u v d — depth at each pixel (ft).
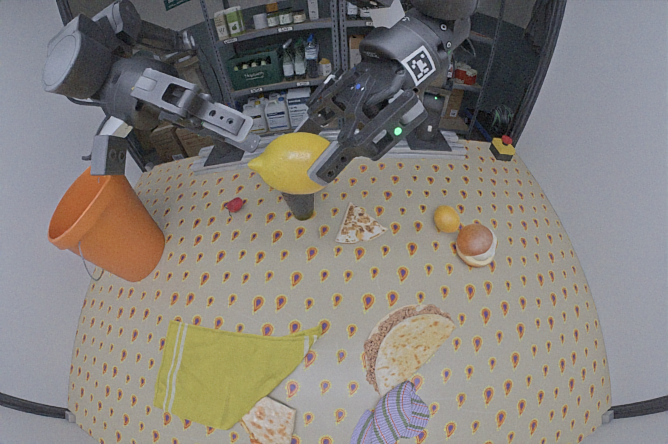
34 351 0.703
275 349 1.337
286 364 1.262
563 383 0.956
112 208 1.129
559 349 1.109
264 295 1.550
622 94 0.635
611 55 0.558
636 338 0.652
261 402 1.101
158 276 1.656
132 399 1.061
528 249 1.604
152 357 1.273
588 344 1.052
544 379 1.021
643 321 0.621
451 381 1.155
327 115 0.764
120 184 1.201
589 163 1.240
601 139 1.030
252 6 4.025
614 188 0.991
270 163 0.639
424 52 0.470
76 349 1.201
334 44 4.183
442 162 2.223
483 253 1.423
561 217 1.718
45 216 1.063
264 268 1.666
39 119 0.785
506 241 1.666
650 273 0.623
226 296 1.552
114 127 0.498
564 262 1.492
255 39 4.898
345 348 1.333
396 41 0.462
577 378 0.936
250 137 0.781
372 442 0.958
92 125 1.530
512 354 1.178
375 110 0.585
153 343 1.335
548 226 1.716
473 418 0.995
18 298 0.668
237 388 1.128
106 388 1.063
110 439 0.806
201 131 0.695
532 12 2.826
